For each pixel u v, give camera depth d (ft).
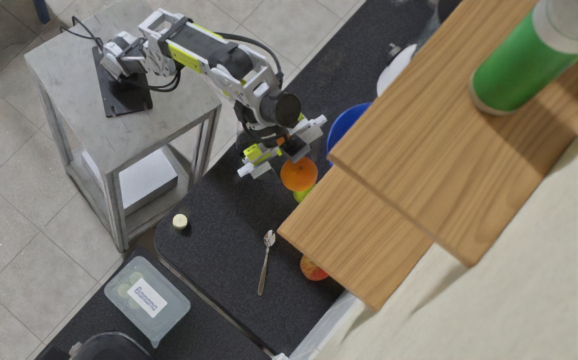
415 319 2.570
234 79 3.981
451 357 1.860
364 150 2.489
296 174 4.522
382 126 2.514
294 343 5.128
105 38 5.988
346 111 5.298
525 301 1.686
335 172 3.581
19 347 8.132
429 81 2.562
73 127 5.762
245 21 9.308
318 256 3.459
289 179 4.557
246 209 5.418
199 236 5.361
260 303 5.212
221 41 4.200
